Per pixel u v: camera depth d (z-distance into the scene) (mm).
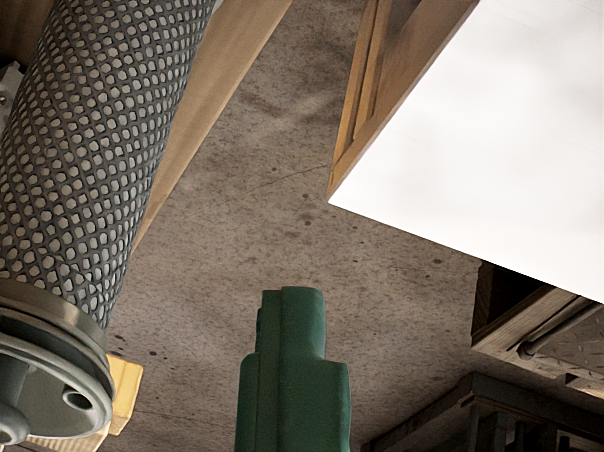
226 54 357
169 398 2761
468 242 490
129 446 3094
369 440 2759
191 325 2413
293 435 164
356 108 493
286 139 1818
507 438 2617
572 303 1514
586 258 484
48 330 228
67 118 259
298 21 1586
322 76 1675
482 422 2389
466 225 479
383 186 467
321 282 2169
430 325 2233
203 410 2784
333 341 2359
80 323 240
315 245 2064
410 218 482
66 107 261
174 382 2676
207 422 2844
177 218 2071
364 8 540
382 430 2695
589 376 1677
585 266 489
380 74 475
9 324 231
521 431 2364
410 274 2089
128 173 262
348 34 1590
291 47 1634
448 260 2027
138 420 2920
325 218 1986
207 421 2838
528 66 392
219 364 2548
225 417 2796
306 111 1750
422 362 2369
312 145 1819
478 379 2354
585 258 484
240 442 165
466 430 2445
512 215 467
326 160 1845
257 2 335
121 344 2556
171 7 286
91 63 268
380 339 2317
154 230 2120
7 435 240
